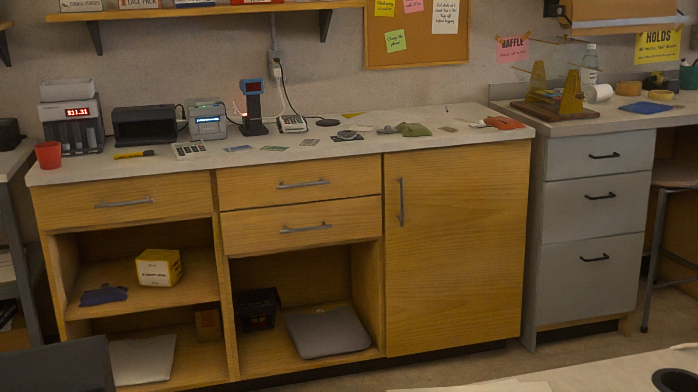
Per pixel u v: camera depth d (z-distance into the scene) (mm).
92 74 2318
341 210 2180
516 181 2300
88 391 557
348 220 2197
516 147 2259
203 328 2508
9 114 2296
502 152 2252
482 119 2385
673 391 865
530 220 2461
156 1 2152
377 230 2234
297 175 2107
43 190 1938
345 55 2506
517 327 2498
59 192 1951
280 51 2397
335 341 2408
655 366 923
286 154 2054
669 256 3070
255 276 2679
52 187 1942
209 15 2348
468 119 2392
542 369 2471
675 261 3033
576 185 2361
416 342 2412
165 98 2401
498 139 2209
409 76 2591
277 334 2559
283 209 2131
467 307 2417
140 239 2520
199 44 2371
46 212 1960
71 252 2332
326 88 2529
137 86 2366
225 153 2060
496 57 2652
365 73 2546
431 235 2288
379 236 2263
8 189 1951
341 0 2301
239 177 2064
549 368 2475
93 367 586
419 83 2610
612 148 2348
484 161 2247
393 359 2506
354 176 2153
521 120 2437
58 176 1915
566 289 2494
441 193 2247
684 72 2755
